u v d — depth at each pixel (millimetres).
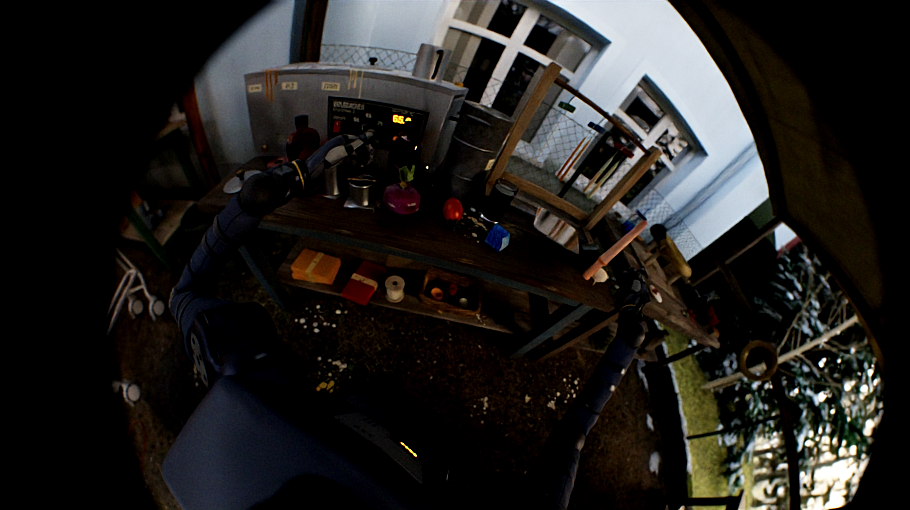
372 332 978
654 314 828
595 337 1359
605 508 1008
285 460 82
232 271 646
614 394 1521
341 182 400
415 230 474
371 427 220
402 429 633
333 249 864
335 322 903
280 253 869
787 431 479
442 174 541
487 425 1017
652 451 1424
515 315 1178
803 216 447
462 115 385
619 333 456
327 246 854
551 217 629
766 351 758
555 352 1201
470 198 603
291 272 710
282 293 699
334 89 253
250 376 105
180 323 98
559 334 1261
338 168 358
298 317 811
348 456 114
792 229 595
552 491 259
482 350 1213
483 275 633
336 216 389
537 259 627
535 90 406
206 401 61
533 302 1583
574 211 831
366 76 252
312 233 433
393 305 893
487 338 1265
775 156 388
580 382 1421
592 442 1224
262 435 80
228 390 76
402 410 664
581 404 461
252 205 160
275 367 136
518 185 737
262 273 529
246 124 363
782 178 453
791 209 543
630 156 524
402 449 229
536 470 318
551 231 577
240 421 74
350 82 253
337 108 300
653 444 1468
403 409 668
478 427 993
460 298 1056
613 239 843
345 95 279
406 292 952
